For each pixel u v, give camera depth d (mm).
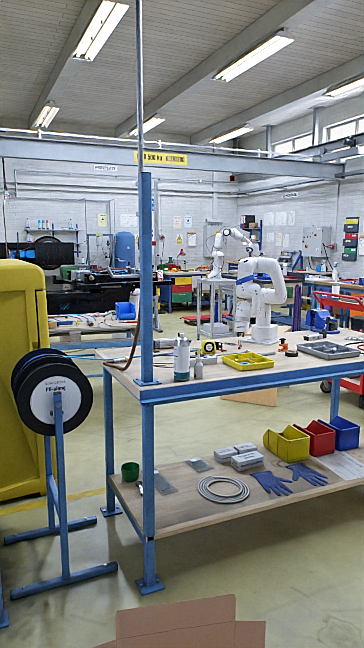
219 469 2469
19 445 2581
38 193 10539
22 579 2008
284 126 10499
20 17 5503
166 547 2217
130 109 9375
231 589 1951
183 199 11947
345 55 6629
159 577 2020
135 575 2032
